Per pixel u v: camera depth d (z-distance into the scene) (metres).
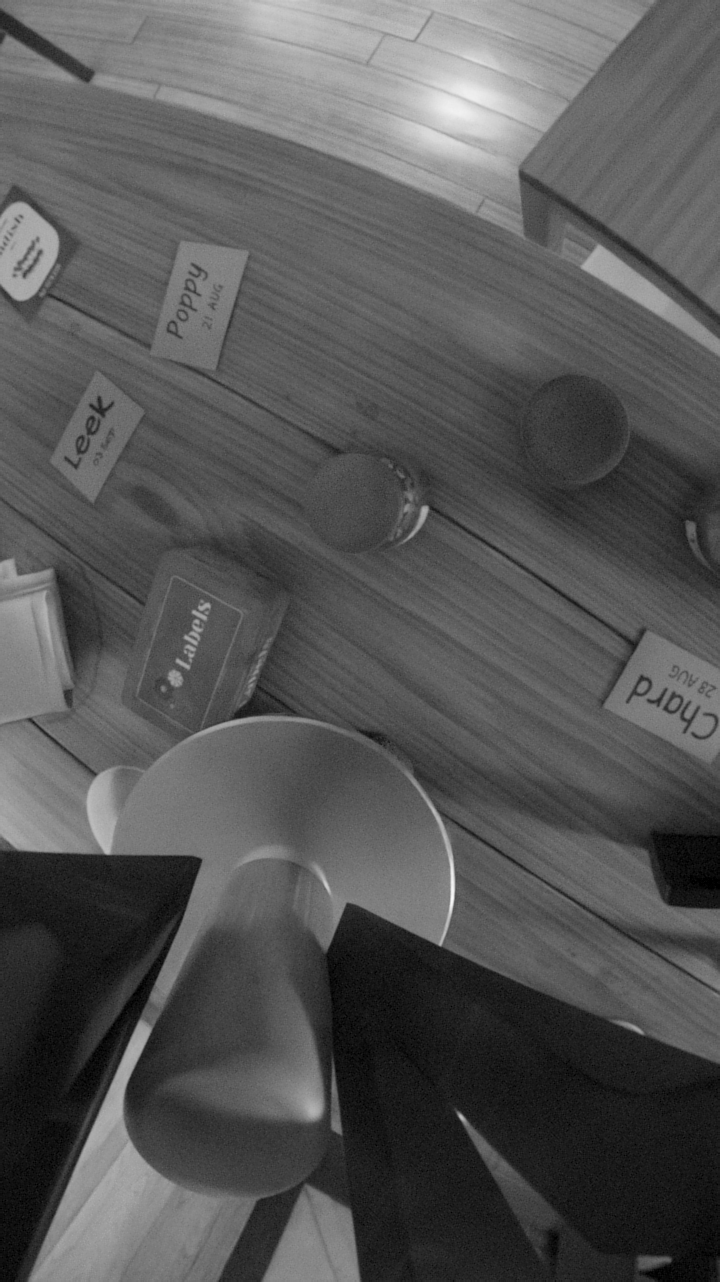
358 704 0.453
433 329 0.364
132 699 0.457
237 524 0.445
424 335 0.367
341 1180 1.565
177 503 0.456
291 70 0.942
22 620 0.465
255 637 0.408
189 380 0.425
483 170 0.908
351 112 0.940
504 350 0.354
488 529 0.389
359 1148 0.053
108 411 0.450
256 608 0.402
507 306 0.345
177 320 0.412
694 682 0.367
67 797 0.586
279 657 0.463
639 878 0.417
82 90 0.381
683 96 0.300
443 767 0.444
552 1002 0.052
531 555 0.384
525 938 0.462
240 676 0.420
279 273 0.383
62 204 0.416
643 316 0.320
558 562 0.380
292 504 0.427
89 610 0.511
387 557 0.416
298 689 0.465
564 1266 1.431
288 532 0.434
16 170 0.420
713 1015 0.425
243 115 0.998
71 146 0.399
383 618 0.428
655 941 0.426
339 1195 1.517
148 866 0.062
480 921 0.471
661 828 0.402
